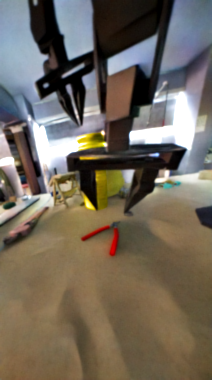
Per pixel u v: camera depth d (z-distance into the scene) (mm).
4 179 2398
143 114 1745
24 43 920
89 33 924
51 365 86
